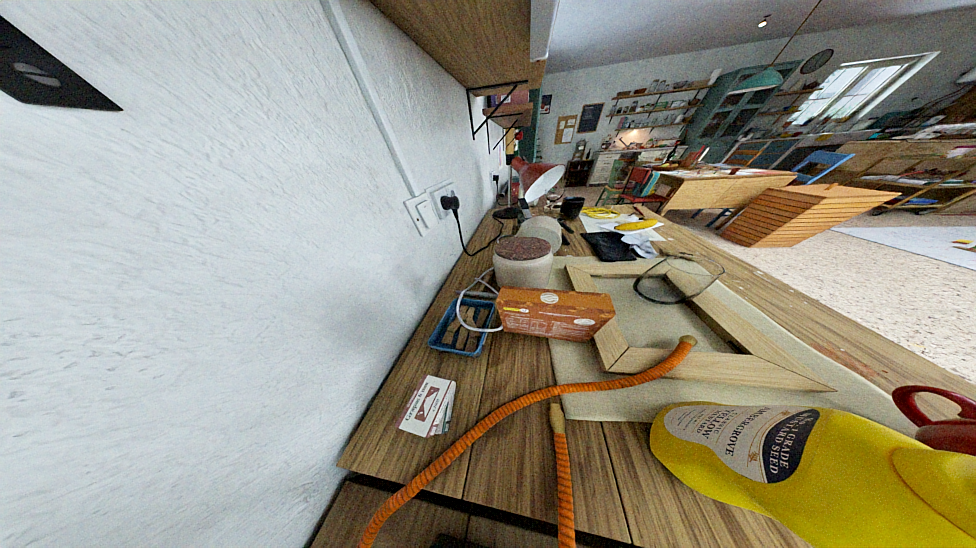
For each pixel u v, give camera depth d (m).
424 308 0.367
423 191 0.334
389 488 0.199
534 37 0.235
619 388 0.213
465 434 0.194
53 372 0.074
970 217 1.976
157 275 0.093
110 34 0.079
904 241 1.695
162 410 0.097
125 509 0.090
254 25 0.120
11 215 0.066
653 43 2.651
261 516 0.141
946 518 0.067
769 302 0.317
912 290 1.235
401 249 0.284
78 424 0.079
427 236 0.359
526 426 0.203
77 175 0.075
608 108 3.744
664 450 0.162
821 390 0.196
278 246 0.139
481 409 0.219
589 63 3.150
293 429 0.157
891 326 1.039
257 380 0.133
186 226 0.101
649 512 0.150
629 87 3.473
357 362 0.218
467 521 0.174
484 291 0.399
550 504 0.158
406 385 0.248
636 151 3.892
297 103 0.145
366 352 0.230
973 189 1.861
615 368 0.230
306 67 0.149
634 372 0.224
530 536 0.164
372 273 0.231
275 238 0.137
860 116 3.405
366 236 0.218
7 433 0.068
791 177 1.634
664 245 0.504
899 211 2.220
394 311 0.277
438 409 0.189
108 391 0.084
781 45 2.902
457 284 0.427
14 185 0.066
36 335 0.071
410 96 0.279
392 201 0.257
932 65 2.873
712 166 2.197
